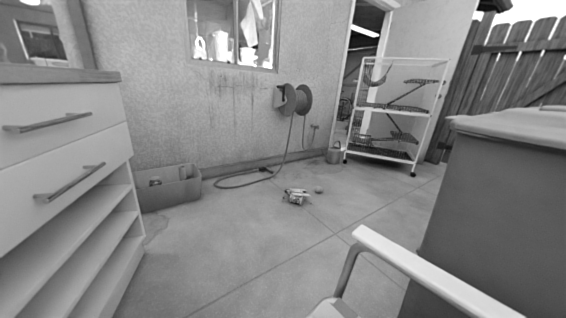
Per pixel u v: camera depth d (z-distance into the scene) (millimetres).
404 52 2649
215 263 1033
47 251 539
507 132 353
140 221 973
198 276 959
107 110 695
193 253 1082
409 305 606
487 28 2162
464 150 425
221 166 1939
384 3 2547
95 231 807
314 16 1999
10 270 482
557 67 1859
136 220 964
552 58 1874
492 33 2162
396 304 899
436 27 2342
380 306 886
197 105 1637
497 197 395
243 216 1407
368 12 4147
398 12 2632
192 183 1474
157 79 1425
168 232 1213
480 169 407
